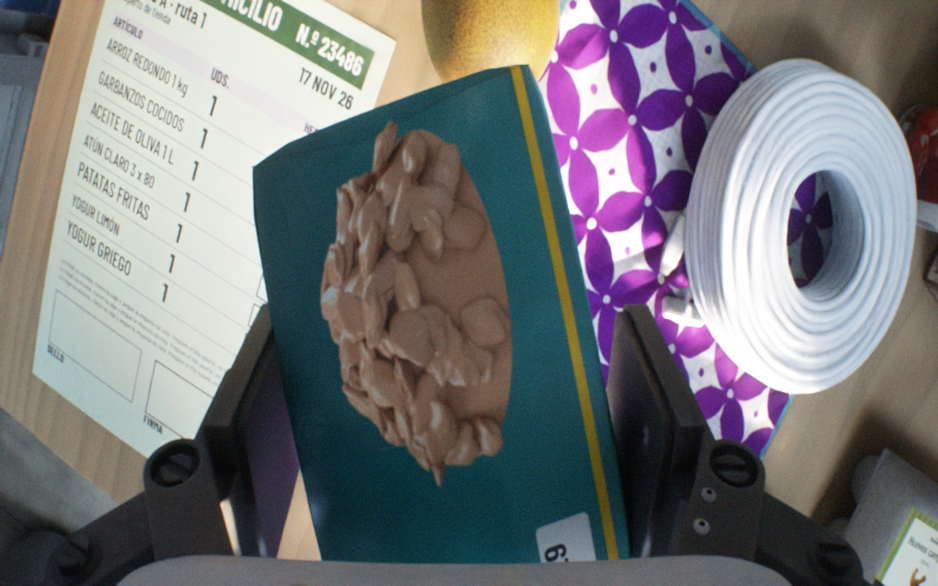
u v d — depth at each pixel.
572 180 0.366
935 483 0.377
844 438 0.406
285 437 0.123
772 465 0.409
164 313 0.384
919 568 0.352
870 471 0.387
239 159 0.363
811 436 0.405
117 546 0.083
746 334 0.328
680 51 0.349
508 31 0.279
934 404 0.401
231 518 0.095
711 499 0.085
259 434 0.106
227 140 0.361
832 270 0.349
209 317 0.384
